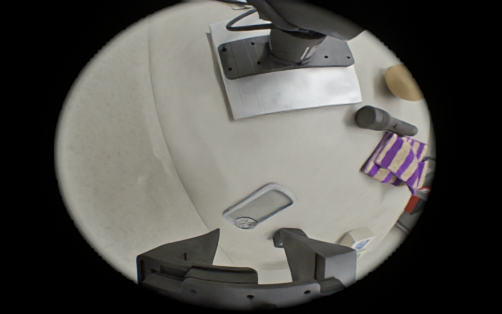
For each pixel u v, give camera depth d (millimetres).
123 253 79
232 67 139
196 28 137
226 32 127
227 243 297
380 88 139
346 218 232
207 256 70
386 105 147
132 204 121
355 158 186
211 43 148
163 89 180
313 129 180
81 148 74
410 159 133
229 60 135
